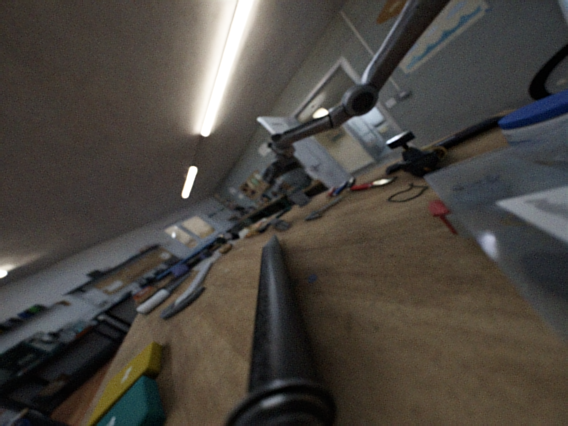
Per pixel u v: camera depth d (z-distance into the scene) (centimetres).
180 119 152.2
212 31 101.6
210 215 495.8
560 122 15.5
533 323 7.8
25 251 198.9
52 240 212.1
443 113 162.1
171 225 431.5
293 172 303.8
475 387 7.2
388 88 166.8
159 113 132.9
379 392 8.7
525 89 131.8
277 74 175.2
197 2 85.3
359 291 15.3
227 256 72.1
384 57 40.4
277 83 189.8
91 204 190.9
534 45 117.3
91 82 89.5
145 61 95.3
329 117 54.2
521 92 133.7
